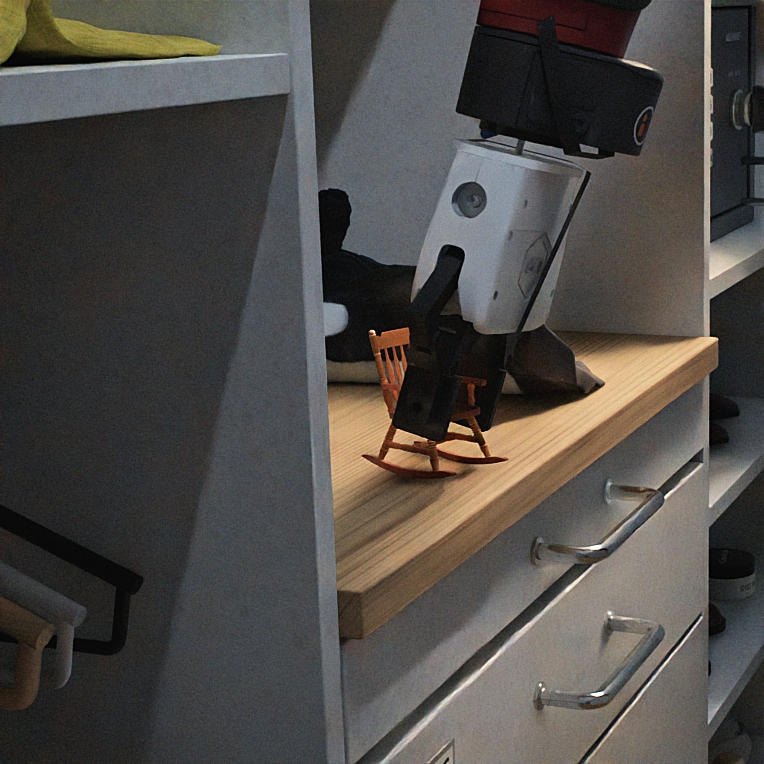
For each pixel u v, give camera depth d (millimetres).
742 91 1701
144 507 823
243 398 787
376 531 898
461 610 950
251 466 793
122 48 680
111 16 771
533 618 1066
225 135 761
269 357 776
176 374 799
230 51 751
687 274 1390
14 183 813
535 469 1013
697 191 1372
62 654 766
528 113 923
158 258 789
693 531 1398
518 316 972
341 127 1487
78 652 859
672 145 1372
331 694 810
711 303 1856
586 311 1432
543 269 983
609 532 1072
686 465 1409
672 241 1389
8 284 827
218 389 791
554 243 985
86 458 830
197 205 774
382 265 1298
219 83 688
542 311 1003
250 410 786
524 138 943
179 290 788
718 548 1852
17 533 817
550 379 1177
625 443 1212
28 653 738
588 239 1418
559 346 1152
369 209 1494
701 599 1436
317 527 787
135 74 634
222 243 773
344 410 1177
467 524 920
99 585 844
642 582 1272
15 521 817
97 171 792
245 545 804
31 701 748
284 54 736
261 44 744
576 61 918
